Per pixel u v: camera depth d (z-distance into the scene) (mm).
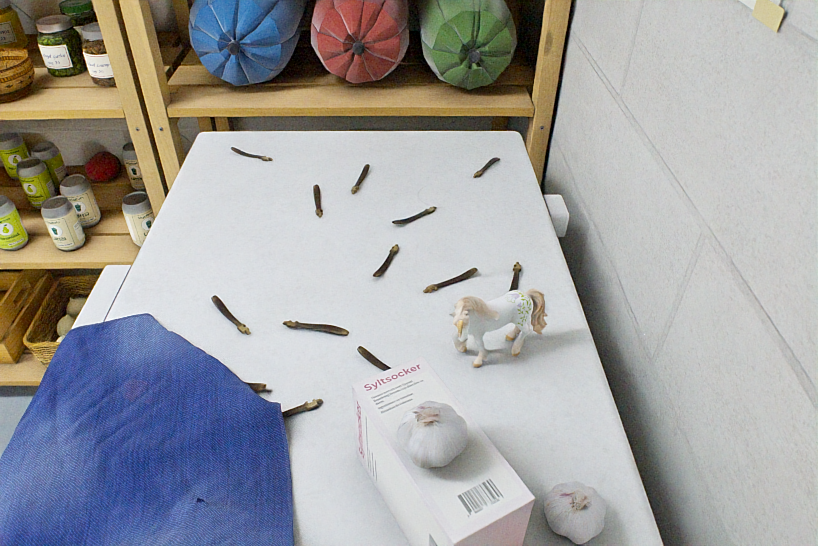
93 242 1396
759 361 518
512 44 1110
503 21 1080
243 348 679
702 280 616
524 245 831
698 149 621
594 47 936
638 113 772
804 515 456
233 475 555
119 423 594
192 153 1011
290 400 626
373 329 705
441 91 1189
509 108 1140
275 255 807
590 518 493
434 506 429
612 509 538
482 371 659
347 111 1135
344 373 654
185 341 673
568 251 1090
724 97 569
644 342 761
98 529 512
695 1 619
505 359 673
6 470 562
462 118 1626
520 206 904
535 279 777
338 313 725
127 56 1053
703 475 613
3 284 1818
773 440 497
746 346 537
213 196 912
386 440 473
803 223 459
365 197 916
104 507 528
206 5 1056
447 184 947
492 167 989
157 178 1209
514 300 636
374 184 944
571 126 1063
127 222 1341
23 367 1625
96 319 720
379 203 904
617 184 849
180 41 1426
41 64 1281
